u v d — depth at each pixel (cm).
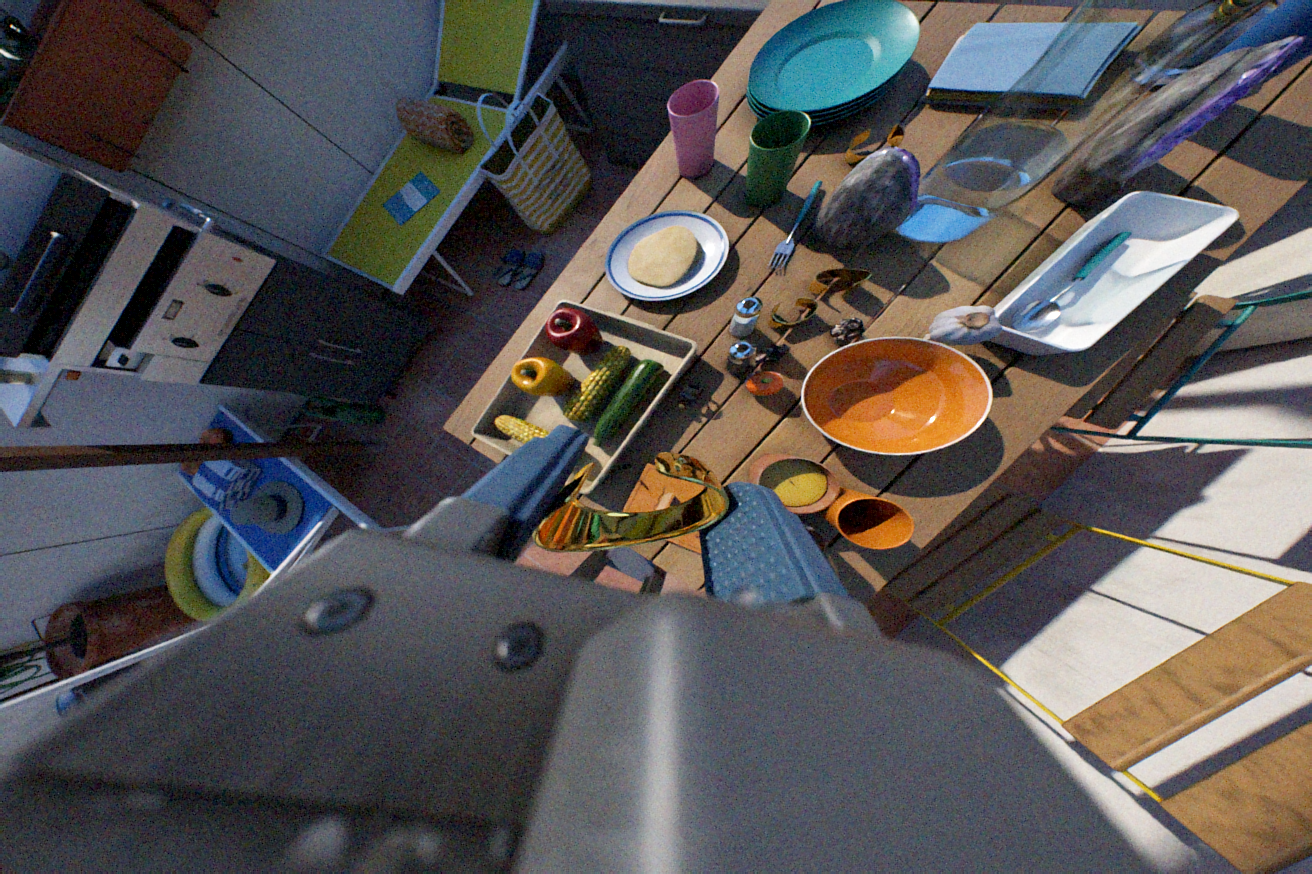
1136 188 32.2
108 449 84.2
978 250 35.4
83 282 72.1
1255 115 30.4
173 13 75.2
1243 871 25.1
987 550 54.2
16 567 129.5
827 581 5.8
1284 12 24.5
